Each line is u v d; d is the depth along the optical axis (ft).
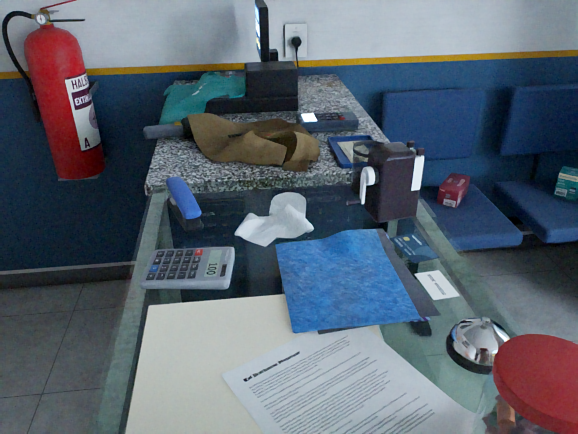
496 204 7.816
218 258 2.775
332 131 4.633
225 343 2.291
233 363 2.186
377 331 2.349
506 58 6.638
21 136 6.396
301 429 1.894
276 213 3.243
